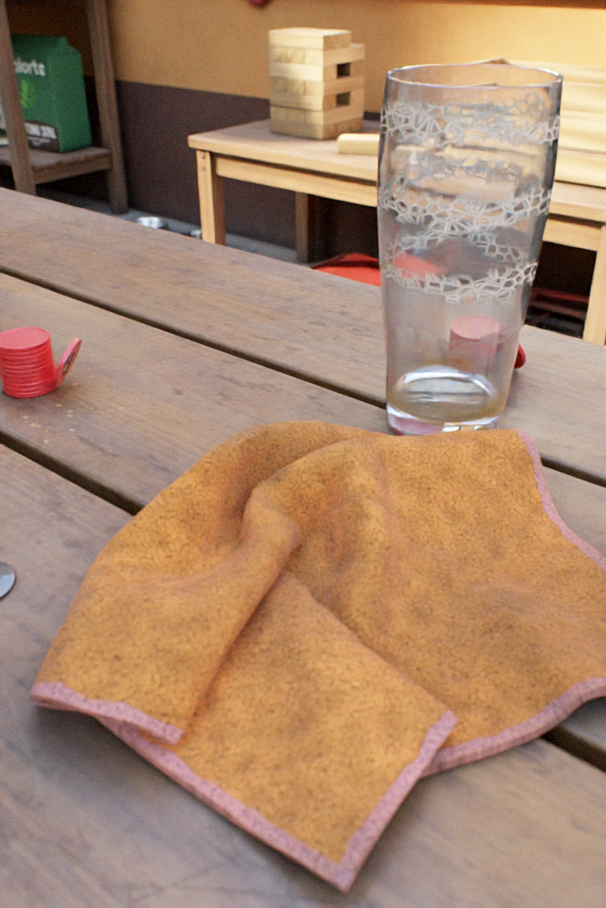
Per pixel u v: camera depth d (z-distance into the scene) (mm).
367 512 309
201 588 281
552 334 528
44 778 250
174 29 3041
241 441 333
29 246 688
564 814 239
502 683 274
